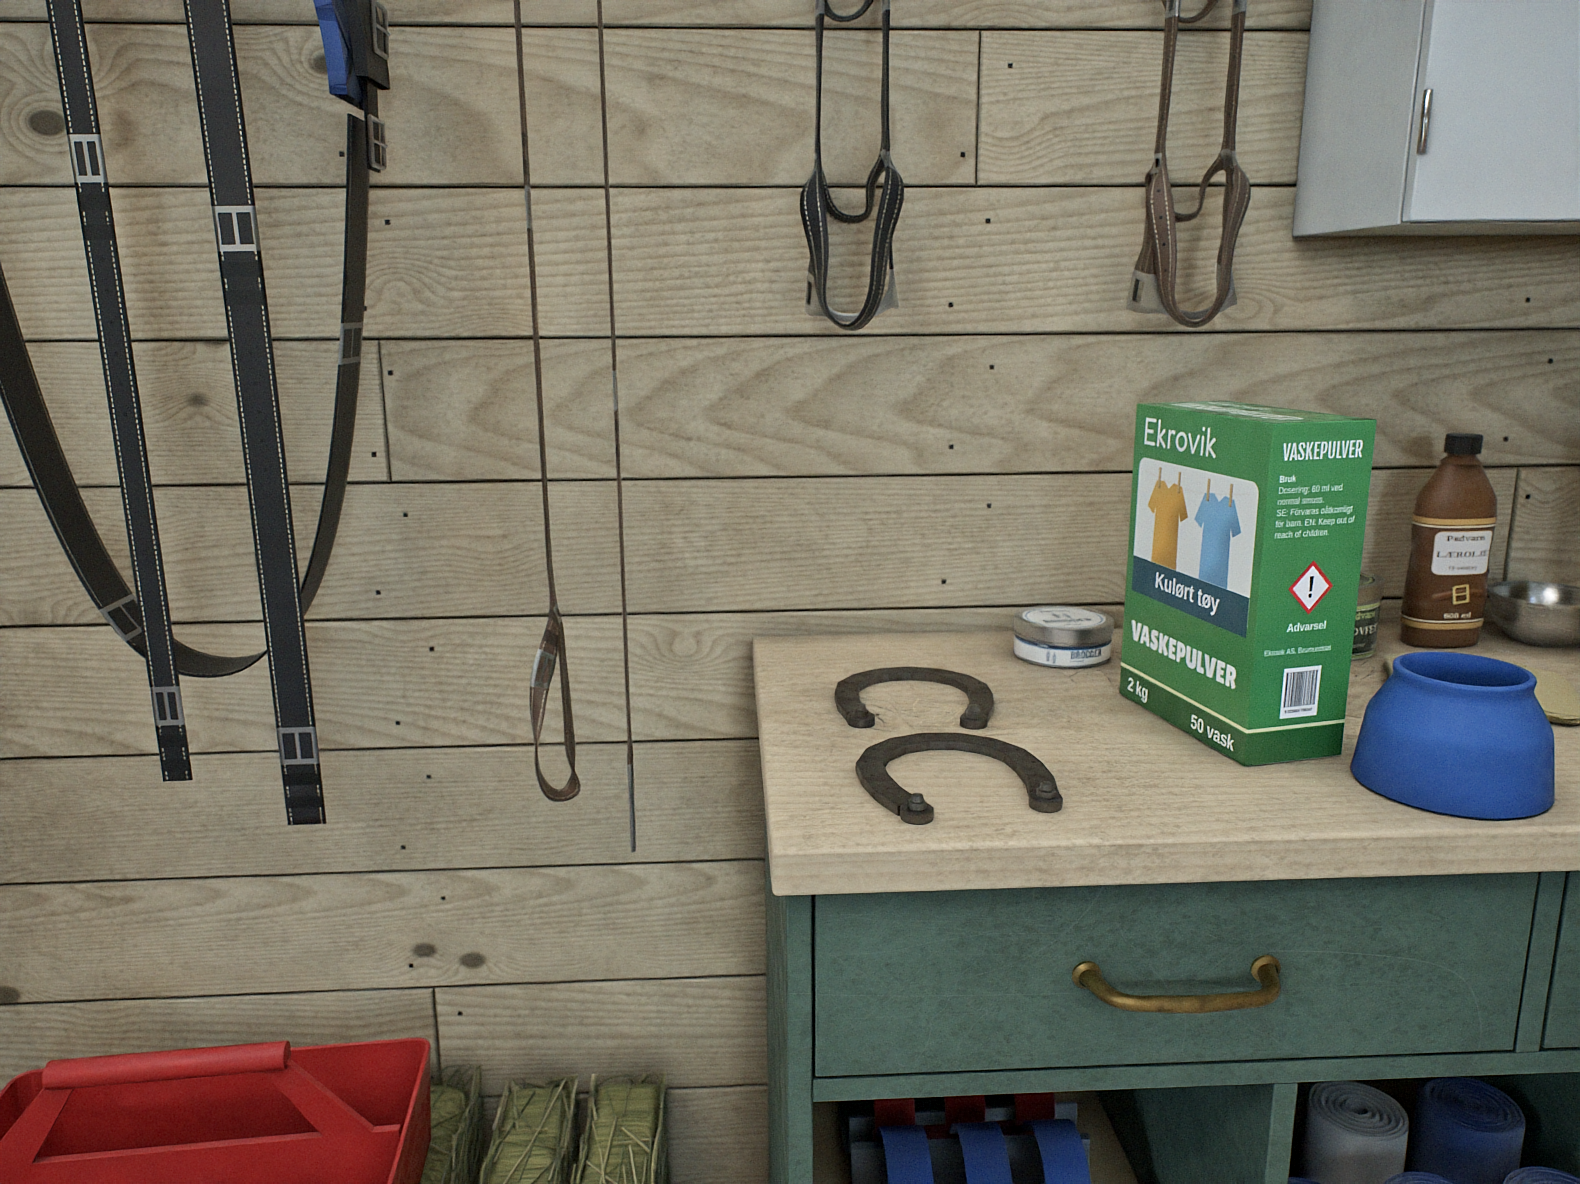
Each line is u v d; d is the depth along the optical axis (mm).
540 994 1374
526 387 1215
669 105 1161
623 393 1222
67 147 1140
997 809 845
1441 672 909
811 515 1263
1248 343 1247
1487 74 989
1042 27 1166
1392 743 854
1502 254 1240
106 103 1133
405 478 1230
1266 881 831
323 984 1355
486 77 1146
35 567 1229
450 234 1177
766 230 1193
